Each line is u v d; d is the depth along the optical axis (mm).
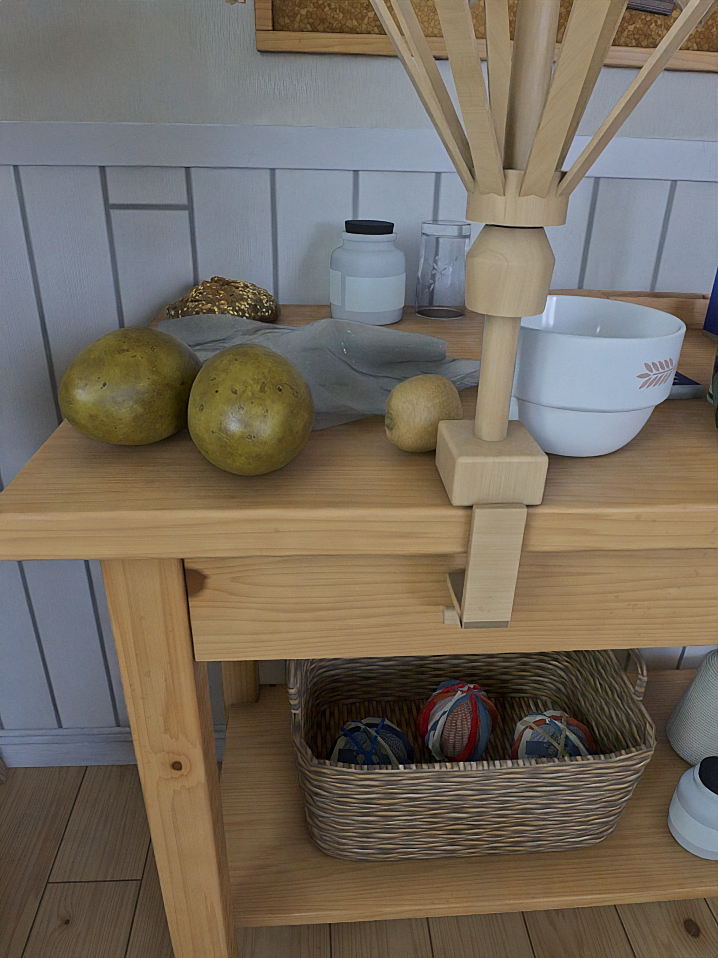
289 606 441
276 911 711
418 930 906
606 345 364
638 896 739
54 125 717
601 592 454
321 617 447
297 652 459
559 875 754
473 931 906
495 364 348
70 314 813
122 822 1041
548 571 443
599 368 370
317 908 715
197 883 557
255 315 686
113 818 1047
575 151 765
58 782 1103
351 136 743
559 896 732
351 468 401
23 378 844
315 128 737
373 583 438
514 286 318
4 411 862
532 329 378
